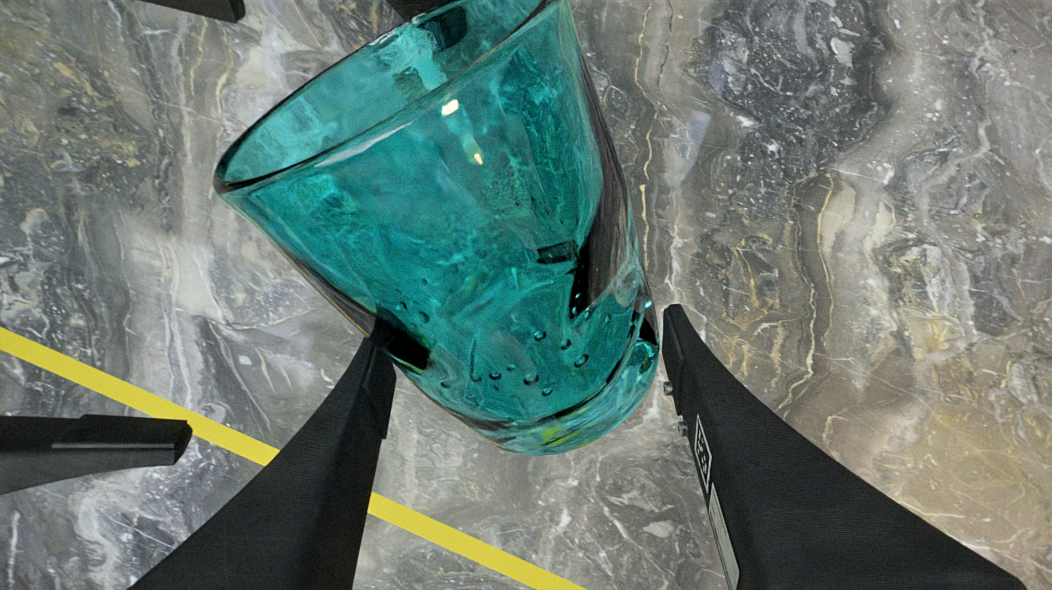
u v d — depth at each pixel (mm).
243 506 123
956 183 410
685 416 153
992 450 412
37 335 442
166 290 437
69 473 124
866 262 413
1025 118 407
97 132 438
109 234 438
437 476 430
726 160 417
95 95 437
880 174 412
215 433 437
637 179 420
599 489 425
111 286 439
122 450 128
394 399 431
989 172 408
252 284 434
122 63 436
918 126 410
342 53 428
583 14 419
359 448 145
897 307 413
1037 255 408
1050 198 407
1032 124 407
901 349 413
